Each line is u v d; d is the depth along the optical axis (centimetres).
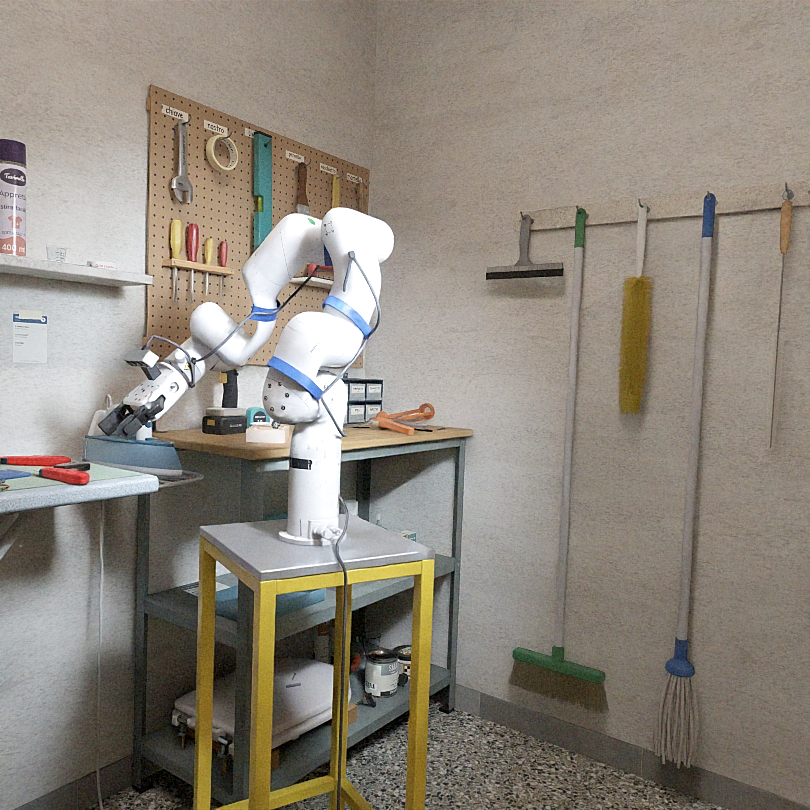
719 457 184.4
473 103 224.7
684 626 181.9
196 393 194.8
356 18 237.6
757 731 180.8
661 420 192.8
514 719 220.7
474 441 227.4
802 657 174.4
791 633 175.7
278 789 168.1
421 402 239.2
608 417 201.4
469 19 224.8
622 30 196.6
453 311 230.9
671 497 191.8
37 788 165.9
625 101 196.5
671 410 191.2
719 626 185.4
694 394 179.5
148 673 188.2
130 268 176.4
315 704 184.6
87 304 168.0
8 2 149.9
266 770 113.6
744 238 179.7
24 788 163.4
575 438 207.4
